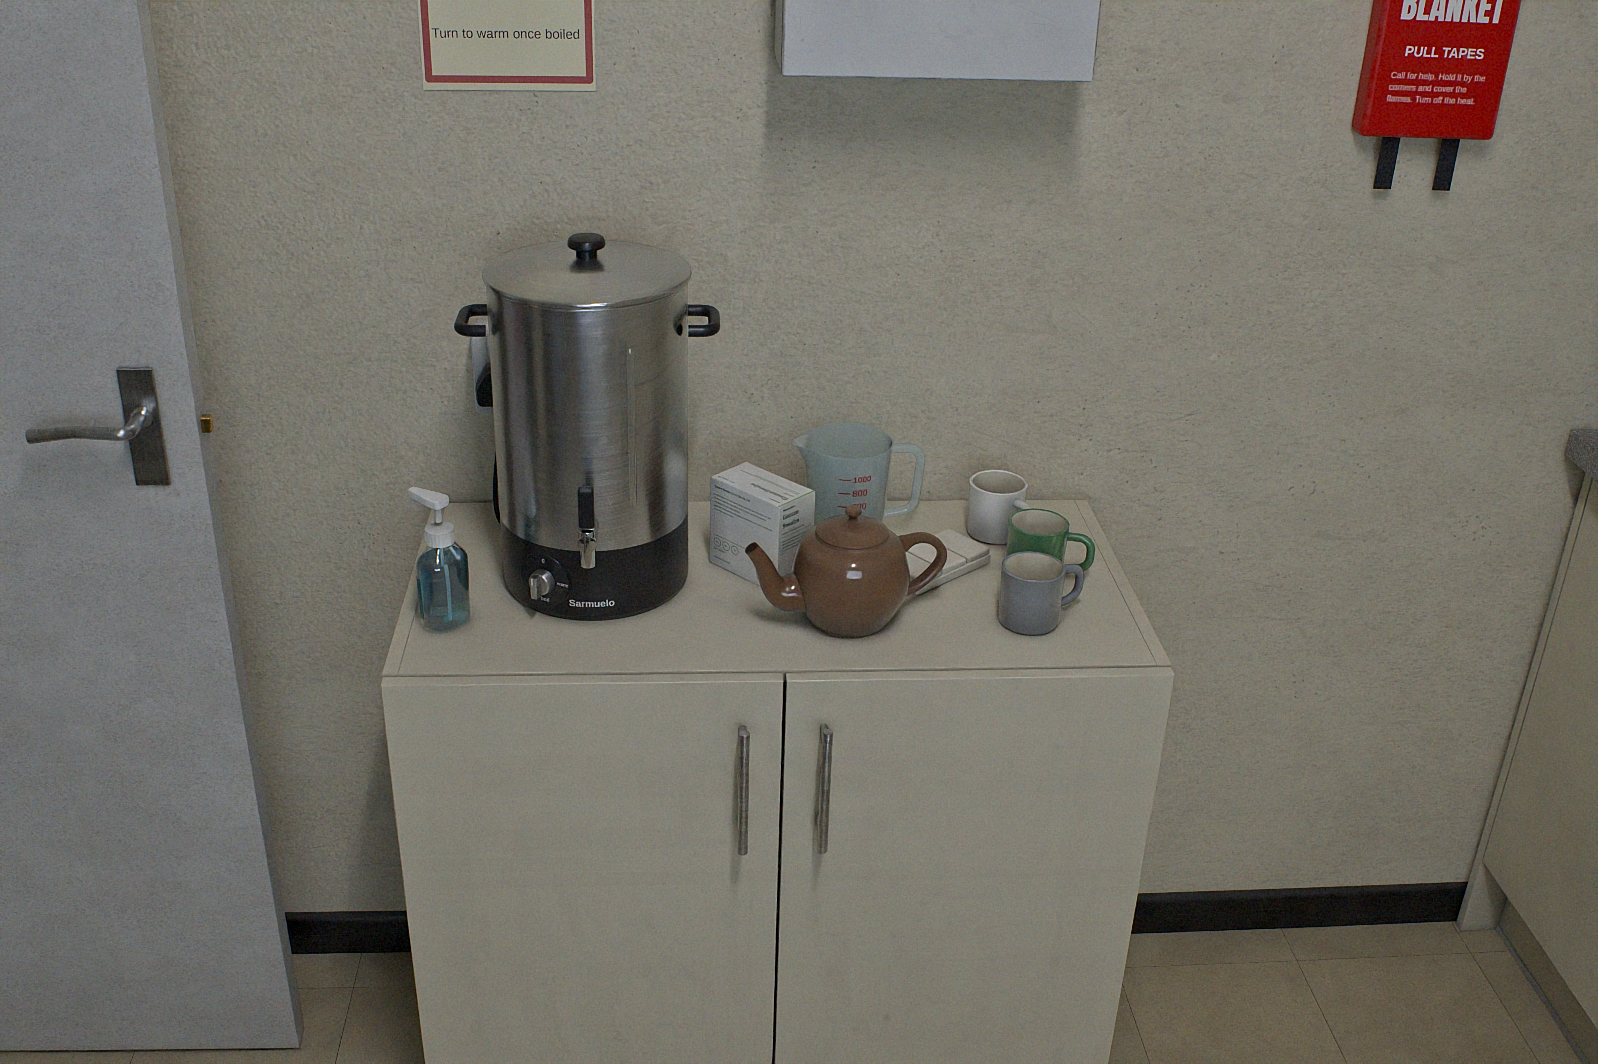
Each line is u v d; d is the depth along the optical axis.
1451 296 2.126
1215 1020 2.424
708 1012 2.003
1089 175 2.013
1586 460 2.174
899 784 1.858
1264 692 2.406
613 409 1.755
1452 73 1.943
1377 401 2.191
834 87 1.939
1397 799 2.523
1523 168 2.048
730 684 1.777
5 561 1.906
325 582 2.203
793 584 1.838
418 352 2.058
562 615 1.874
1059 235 2.048
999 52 1.786
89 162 1.694
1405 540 2.299
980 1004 2.030
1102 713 1.832
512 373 1.759
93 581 1.928
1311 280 2.101
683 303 1.784
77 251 1.738
